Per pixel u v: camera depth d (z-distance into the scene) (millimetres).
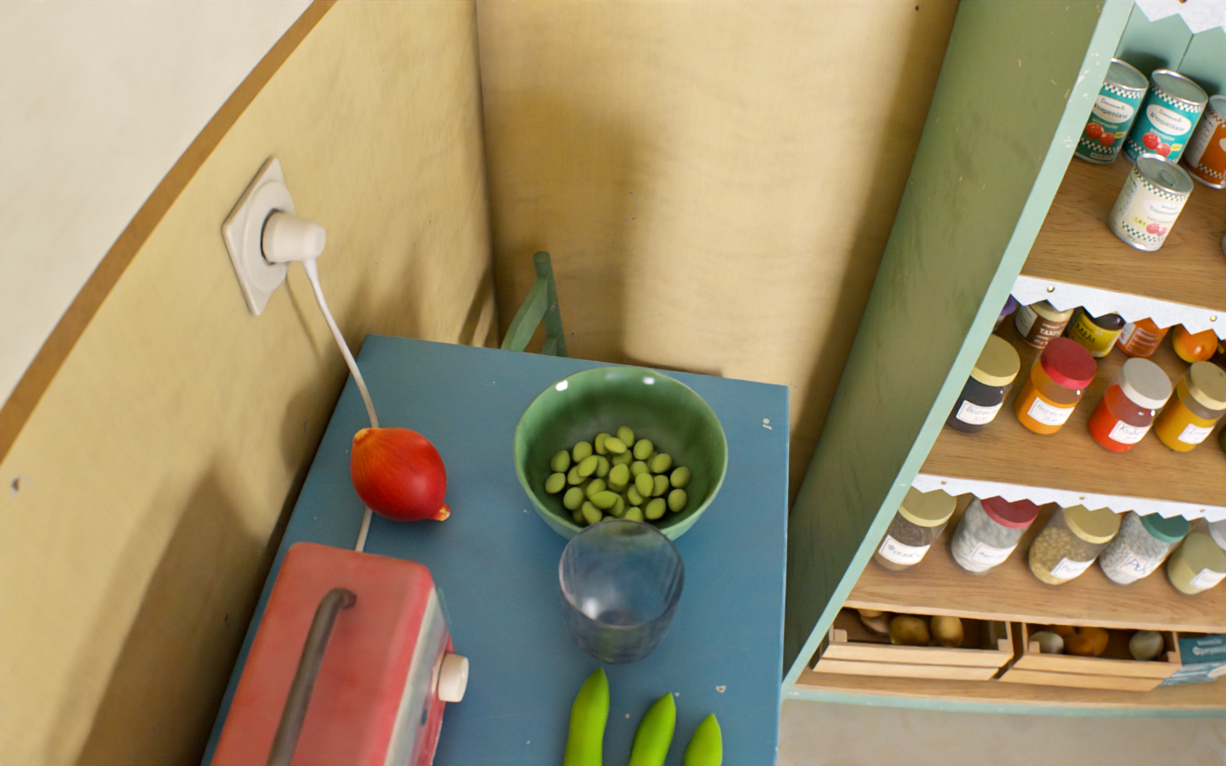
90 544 421
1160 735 1600
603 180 1241
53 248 366
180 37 440
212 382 546
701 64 1073
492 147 1223
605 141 1189
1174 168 782
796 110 1102
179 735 528
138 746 475
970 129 876
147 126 427
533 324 1286
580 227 1316
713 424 662
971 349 852
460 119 1067
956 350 868
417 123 900
